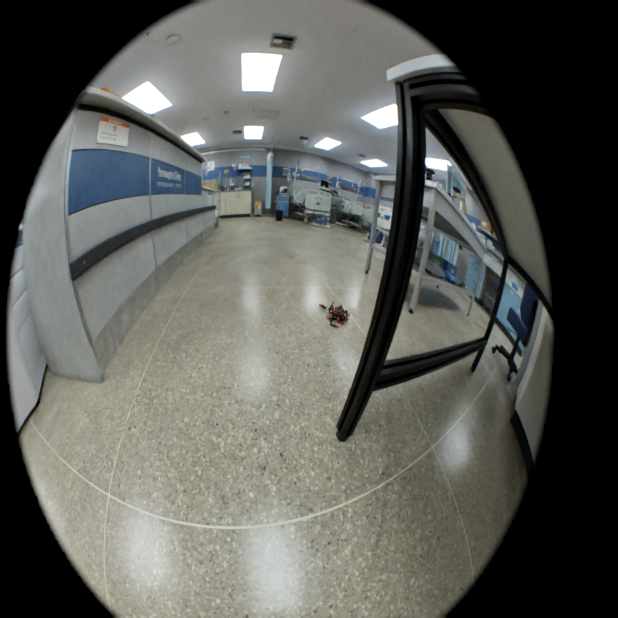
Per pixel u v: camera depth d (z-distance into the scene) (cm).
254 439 47.9
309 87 177.5
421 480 34.3
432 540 19.0
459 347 47.0
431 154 212.2
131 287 78.4
